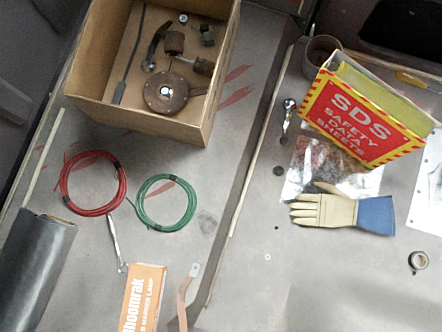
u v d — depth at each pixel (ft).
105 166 3.188
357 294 3.041
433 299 3.248
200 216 3.126
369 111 2.610
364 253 3.346
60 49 3.286
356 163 3.476
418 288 3.294
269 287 3.288
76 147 3.214
